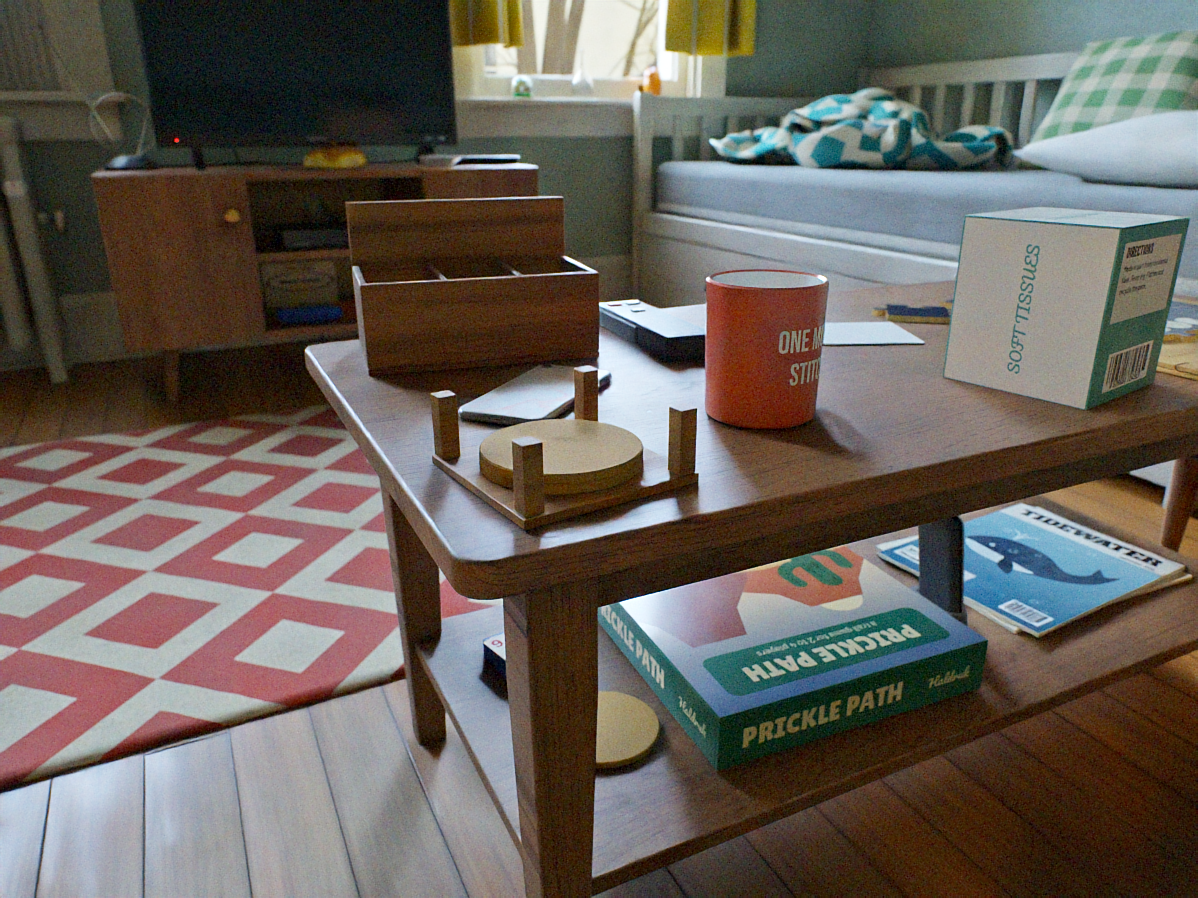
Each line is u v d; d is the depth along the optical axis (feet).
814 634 2.565
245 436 6.009
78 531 4.596
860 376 2.342
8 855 2.568
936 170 7.636
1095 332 2.003
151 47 6.503
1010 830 2.651
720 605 2.721
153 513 4.809
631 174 9.911
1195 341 2.656
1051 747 3.006
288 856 2.563
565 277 2.432
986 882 2.470
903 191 6.455
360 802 2.767
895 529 2.018
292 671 3.407
